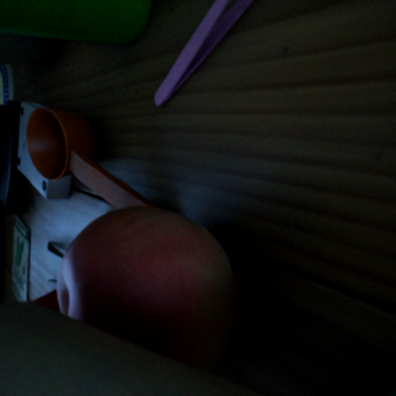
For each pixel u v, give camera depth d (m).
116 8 0.202
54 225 0.369
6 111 0.446
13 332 0.076
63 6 0.184
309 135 0.133
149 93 0.221
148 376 0.071
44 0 0.176
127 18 0.210
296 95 0.137
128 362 0.074
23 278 0.463
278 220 0.144
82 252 0.128
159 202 0.213
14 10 0.173
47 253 0.389
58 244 0.360
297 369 0.138
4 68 0.520
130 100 0.240
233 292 0.137
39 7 0.178
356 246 0.119
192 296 0.120
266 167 0.149
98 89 0.280
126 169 0.245
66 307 0.140
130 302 0.114
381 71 0.112
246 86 0.157
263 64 0.150
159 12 0.211
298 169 0.137
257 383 0.154
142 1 0.211
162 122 0.210
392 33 0.110
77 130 0.261
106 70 0.268
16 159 0.425
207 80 0.178
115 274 0.117
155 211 0.143
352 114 0.120
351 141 0.120
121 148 0.251
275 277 0.146
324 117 0.128
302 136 0.135
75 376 0.068
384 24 0.111
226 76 0.167
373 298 0.115
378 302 0.117
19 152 0.395
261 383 0.152
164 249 0.124
